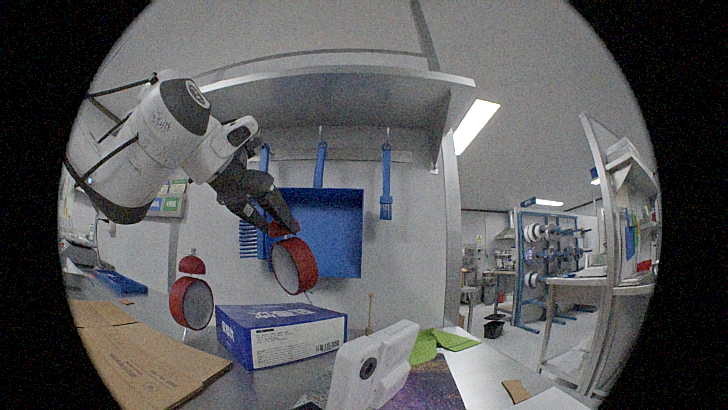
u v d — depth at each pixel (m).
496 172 3.273
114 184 0.128
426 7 0.904
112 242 0.634
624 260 0.592
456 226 0.636
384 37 1.209
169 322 0.366
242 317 0.334
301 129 0.694
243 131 0.273
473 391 0.229
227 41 1.094
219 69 0.769
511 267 5.173
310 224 0.594
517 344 1.973
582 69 0.831
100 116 1.062
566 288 1.044
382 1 0.902
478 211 5.767
